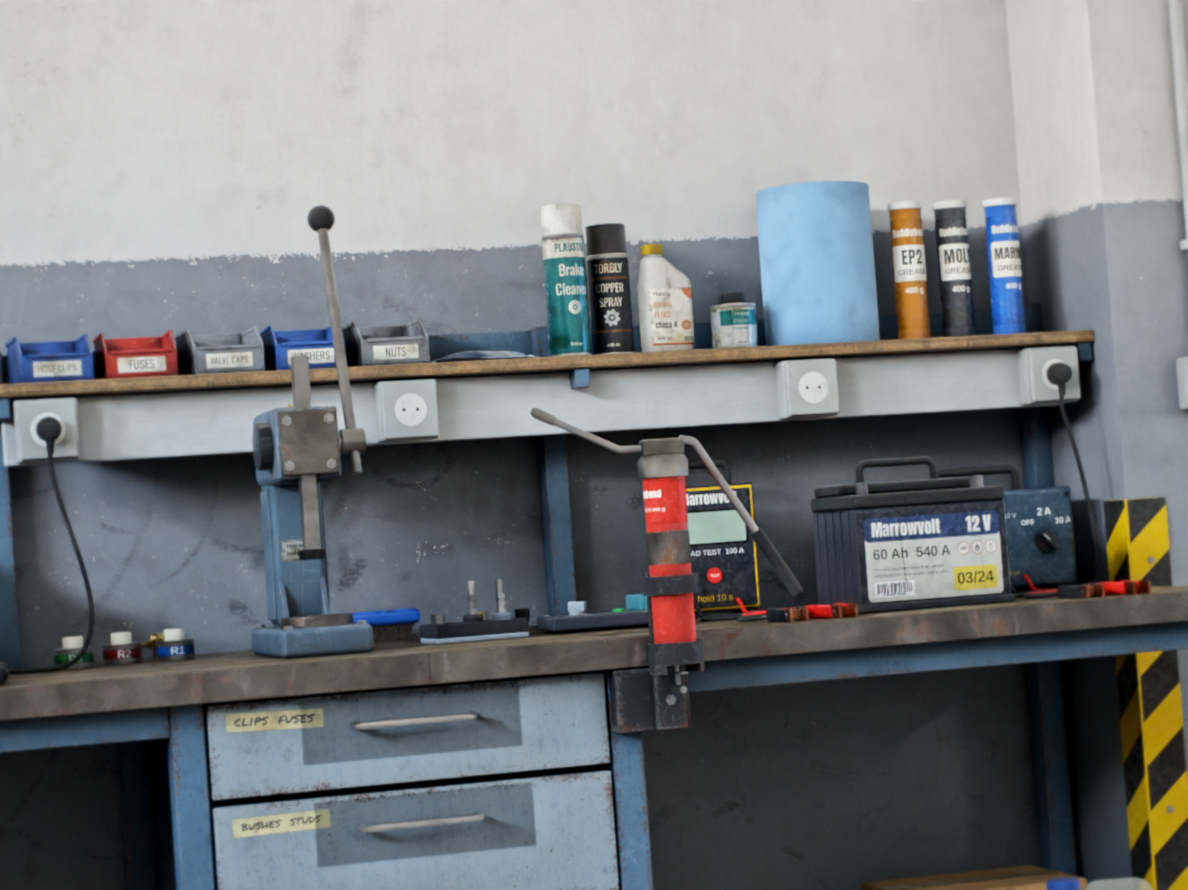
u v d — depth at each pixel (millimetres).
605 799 3758
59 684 3531
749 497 4344
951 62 4697
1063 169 4557
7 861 4185
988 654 3936
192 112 4327
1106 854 4549
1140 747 4403
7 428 4024
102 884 4223
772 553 3751
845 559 4047
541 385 4255
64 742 3565
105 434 4063
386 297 4398
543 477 4421
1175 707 4414
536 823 3729
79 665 3998
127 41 4304
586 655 3730
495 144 4463
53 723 3562
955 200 4505
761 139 4593
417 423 4147
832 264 4384
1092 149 4454
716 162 4568
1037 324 4661
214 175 4331
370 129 4406
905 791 4602
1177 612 3982
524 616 4227
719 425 4545
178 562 4283
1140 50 4465
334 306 4024
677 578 3681
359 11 4411
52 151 4262
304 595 3987
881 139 4653
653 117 4541
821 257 4382
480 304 4441
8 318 4230
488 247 4450
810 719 4562
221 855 3608
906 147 4665
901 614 3867
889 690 4604
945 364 4447
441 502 4405
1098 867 4580
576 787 3748
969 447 4668
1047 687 4614
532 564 4442
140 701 3558
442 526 4404
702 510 4326
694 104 4563
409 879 3676
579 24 4514
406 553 4385
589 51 4516
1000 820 4647
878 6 4665
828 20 4638
